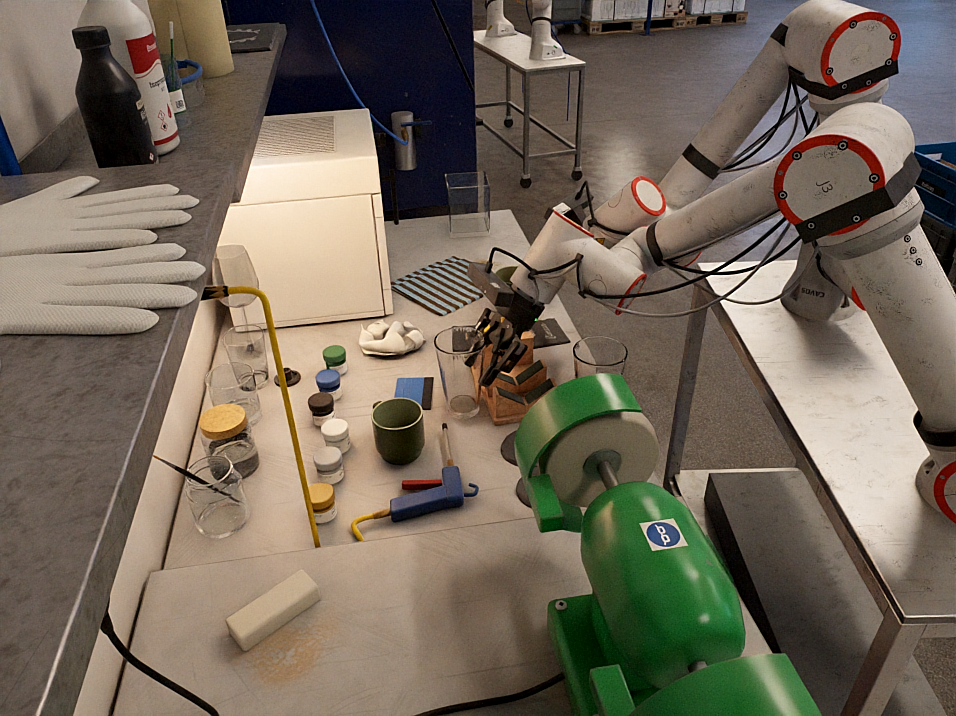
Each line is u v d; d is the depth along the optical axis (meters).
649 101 6.164
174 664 0.857
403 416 1.228
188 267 0.458
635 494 0.750
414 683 0.826
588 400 0.828
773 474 1.908
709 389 2.756
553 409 0.844
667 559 0.675
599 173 4.751
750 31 8.554
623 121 5.705
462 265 1.786
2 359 0.386
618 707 0.610
